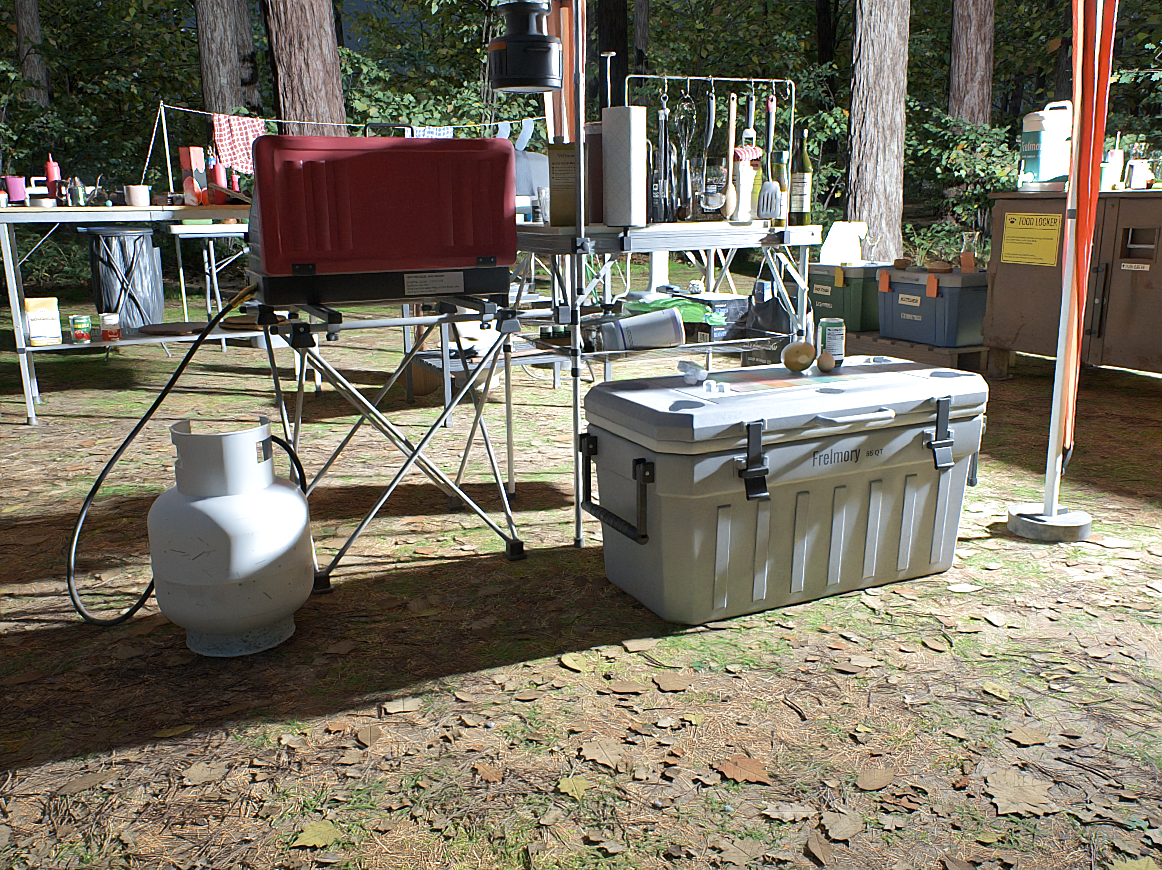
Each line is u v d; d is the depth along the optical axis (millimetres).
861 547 2319
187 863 1432
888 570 2375
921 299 5209
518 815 1526
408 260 2437
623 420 2165
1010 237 4680
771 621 2194
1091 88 2437
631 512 2238
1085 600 2285
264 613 2033
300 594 2097
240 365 5631
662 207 2513
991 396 4489
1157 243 4056
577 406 2581
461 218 2469
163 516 1991
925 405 2270
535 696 1879
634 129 2413
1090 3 2393
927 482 2355
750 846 1444
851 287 5670
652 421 2059
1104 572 2443
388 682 1948
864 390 2235
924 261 12252
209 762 1684
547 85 2306
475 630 2165
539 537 2746
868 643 2077
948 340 5108
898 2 7995
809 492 2209
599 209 2667
